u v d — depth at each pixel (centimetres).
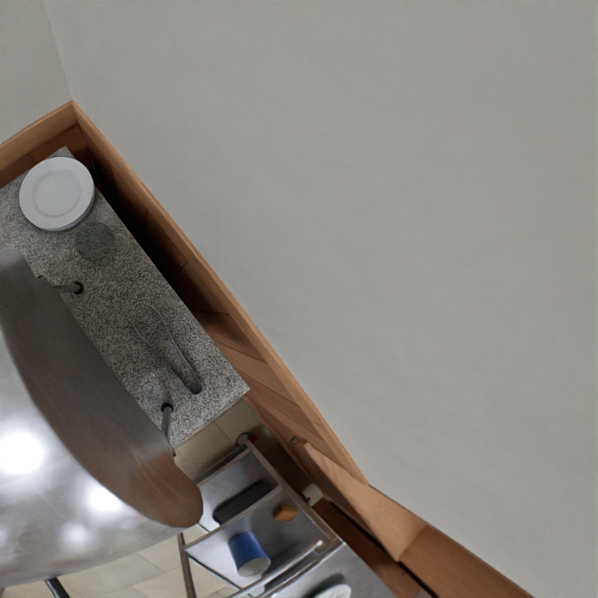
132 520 10.7
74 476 11.1
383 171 9.8
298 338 28.4
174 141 27.7
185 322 49.6
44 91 46.9
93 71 33.9
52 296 35.5
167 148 30.3
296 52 10.3
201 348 48.0
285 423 67.0
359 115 9.4
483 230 5.5
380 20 5.8
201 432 115.0
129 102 30.9
